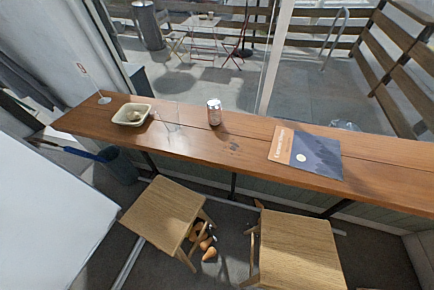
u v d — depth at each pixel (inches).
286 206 60.92
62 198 22.76
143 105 33.35
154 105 35.63
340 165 25.23
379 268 49.73
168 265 49.90
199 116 33.16
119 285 40.80
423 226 47.64
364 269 49.49
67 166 72.70
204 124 31.65
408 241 52.51
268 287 39.80
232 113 33.68
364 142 28.44
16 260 19.62
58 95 47.05
